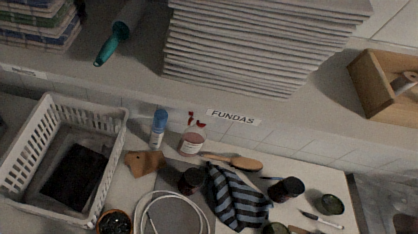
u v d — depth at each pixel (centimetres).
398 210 82.2
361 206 82.7
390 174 88.0
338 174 88.9
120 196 80.5
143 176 84.8
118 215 73.5
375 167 86.7
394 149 36.5
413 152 36.0
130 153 89.1
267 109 39.0
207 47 34.2
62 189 79.2
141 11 46.8
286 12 28.0
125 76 41.6
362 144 37.2
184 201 80.3
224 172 82.7
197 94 40.1
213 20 30.6
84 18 49.3
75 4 43.7
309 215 78.4
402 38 49.0
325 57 31.6
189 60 36.9
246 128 86.0
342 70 45.3
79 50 44.8
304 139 83.3
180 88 40.7
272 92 38.9
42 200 77.8
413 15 45.3
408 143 36.7
